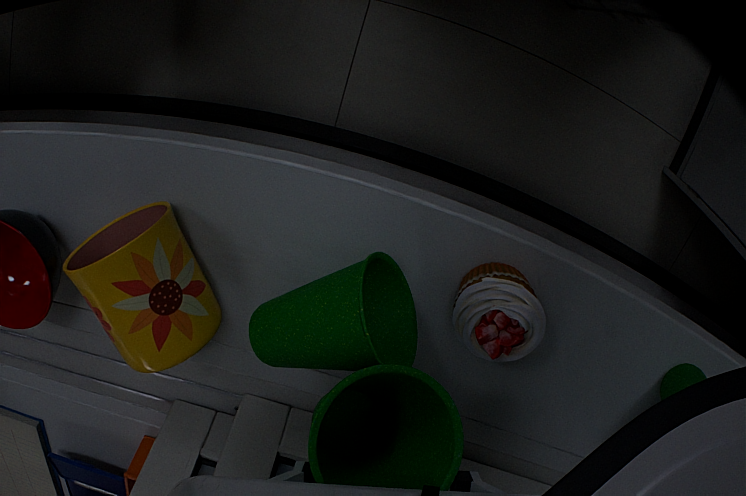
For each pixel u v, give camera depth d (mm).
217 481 243
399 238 336
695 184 609
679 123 623
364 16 670
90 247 351
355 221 333
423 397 287
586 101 680
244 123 805
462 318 328
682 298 832
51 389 545
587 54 601
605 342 353
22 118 761
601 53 586
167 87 841
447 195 777
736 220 500
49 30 717
